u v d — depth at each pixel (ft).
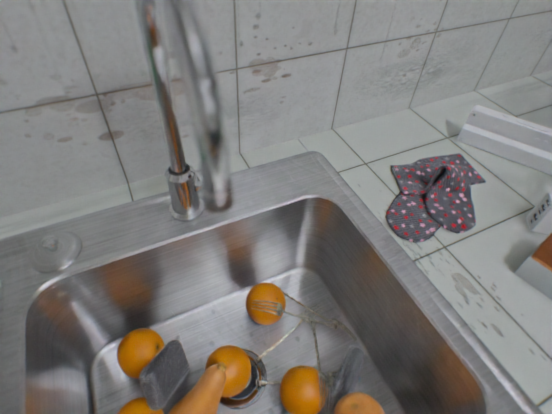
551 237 1.589
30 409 1.220
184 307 2.059
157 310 1.965
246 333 2.022
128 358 1.703
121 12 1.380
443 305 1.490
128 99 1.623
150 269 1.732
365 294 1.855
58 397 1.441
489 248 1.719
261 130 2.096
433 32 2.166
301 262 2.288
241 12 1.580
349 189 1.940
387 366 1.830
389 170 2.080
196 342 1.977
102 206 1.805
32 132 1.537
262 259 2.098
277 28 1.706
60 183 1.759
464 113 2.530
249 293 1.996
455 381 1.407
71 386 1.592
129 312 1.870
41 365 1.397
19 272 1.524
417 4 1.971
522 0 2.317
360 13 1.851
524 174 2.103
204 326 2.040
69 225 1.702
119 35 1.431
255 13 1.611
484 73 2.674
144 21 1.102
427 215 1.824
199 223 1.745
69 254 1.567
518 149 2.110
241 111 1.941
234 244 1.895
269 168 2.037
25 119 1.490
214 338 1.996
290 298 2.148
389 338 1.753
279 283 2.248
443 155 2.171
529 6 2.386
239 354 1.745
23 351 1.311
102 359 1.896
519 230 1.805
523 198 1.964
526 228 1.816
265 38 1.714
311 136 2.275
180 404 1.587
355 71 2.104
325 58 1.947
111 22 1.388
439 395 1.515
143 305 1.884
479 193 1.978
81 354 1.783
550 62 2.973
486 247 1.723
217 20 1.558
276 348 1.971
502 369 1.322
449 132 2.364
